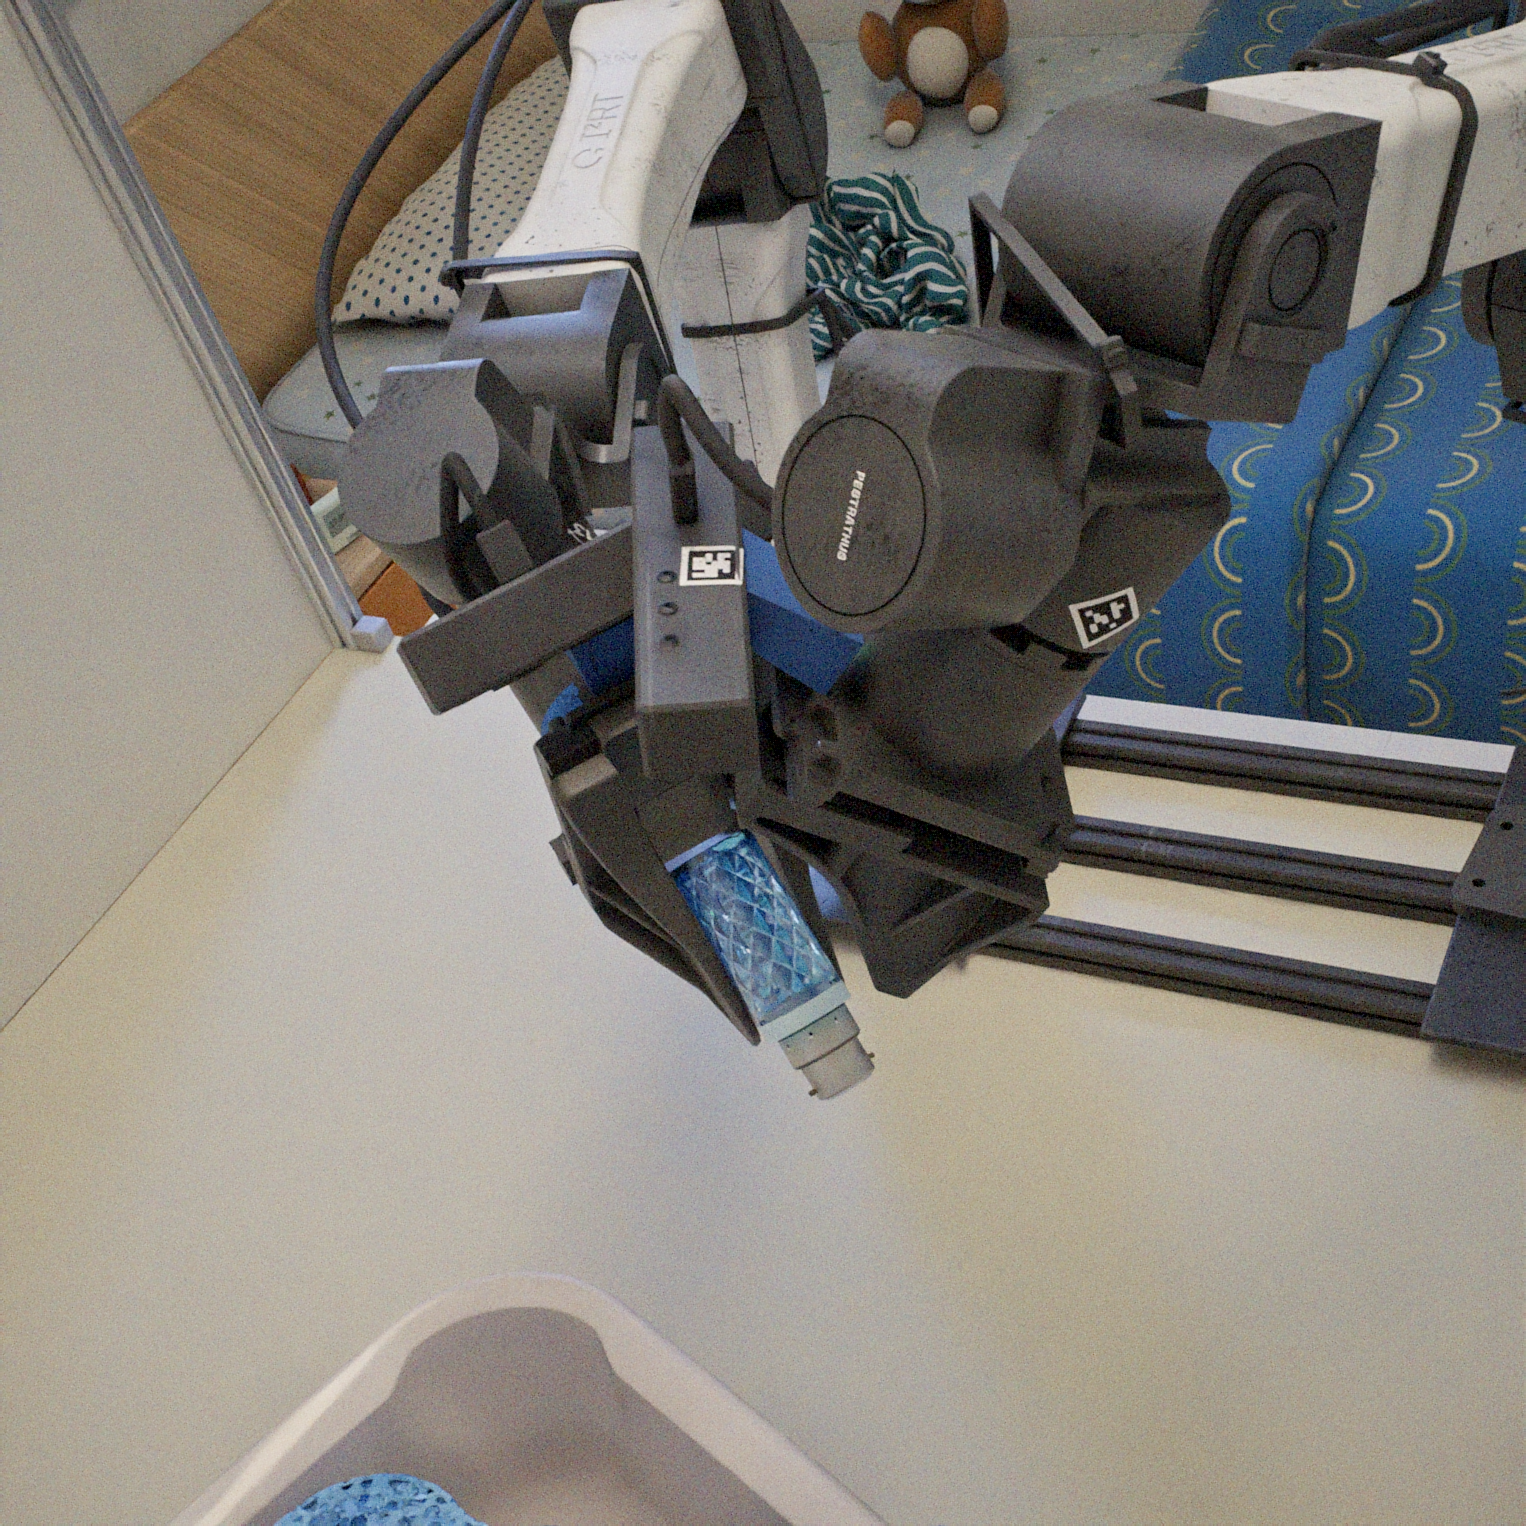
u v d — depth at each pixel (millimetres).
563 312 786
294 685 1426
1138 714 1226
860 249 2303
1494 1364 891
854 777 590
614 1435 883
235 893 1292
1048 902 631
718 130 912
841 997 714
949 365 496
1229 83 578
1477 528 1772
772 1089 1082
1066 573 557
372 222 2602
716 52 900
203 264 2375
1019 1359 940
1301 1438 886
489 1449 897
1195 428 564
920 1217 1005
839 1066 712
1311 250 530
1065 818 622
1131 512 543
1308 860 1085
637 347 777
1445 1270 925
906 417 498
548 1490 920
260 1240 1091
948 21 2474
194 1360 1046
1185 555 559
